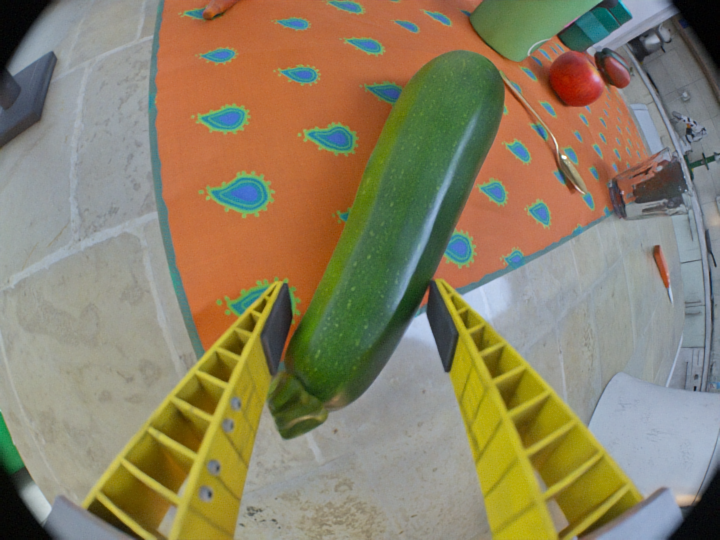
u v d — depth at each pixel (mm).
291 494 106
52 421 69
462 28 193
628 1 218
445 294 95
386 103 149
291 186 125
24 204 74
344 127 137
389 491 122
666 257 352
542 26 154
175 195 107
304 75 134
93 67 90
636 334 244
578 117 247
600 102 304
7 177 67
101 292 91
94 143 93
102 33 91
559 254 187
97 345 87
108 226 95
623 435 153
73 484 64
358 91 144
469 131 101
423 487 128
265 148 123
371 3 161
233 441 53
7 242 68
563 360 177
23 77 58
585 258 202
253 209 118
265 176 121
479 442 57
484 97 103
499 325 156
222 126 117
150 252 101
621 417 166
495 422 51
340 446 118
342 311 91
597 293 206
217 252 111
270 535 98
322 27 143
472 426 63
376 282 92
